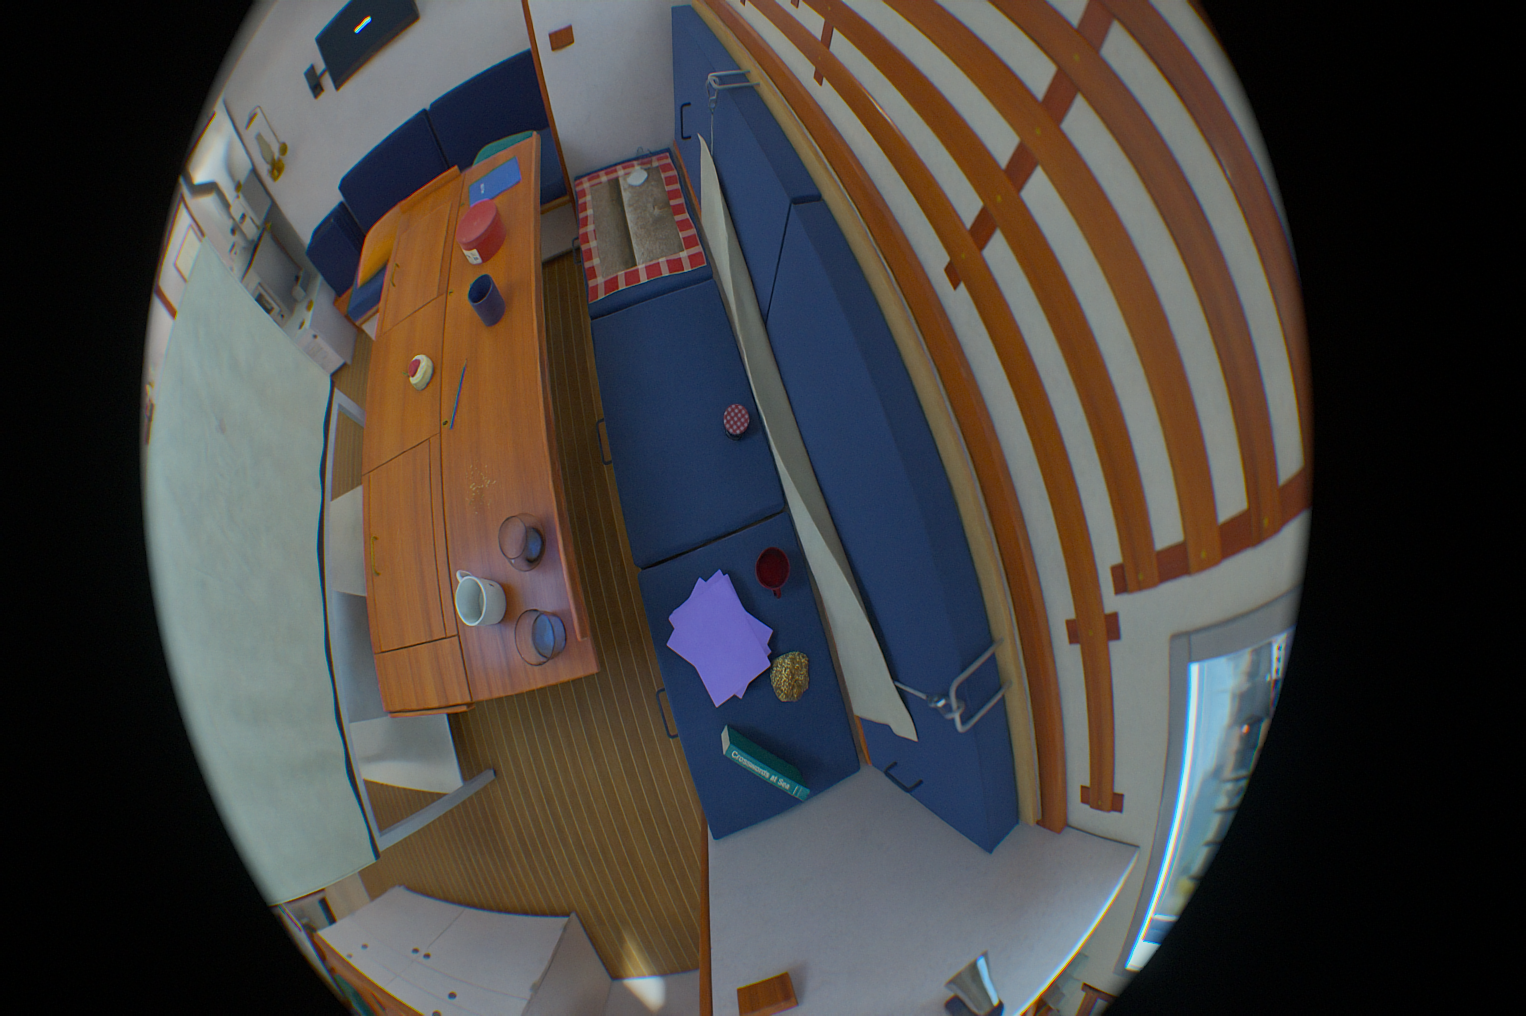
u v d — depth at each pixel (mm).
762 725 888
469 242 840
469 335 853
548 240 1663
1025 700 375
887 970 245
